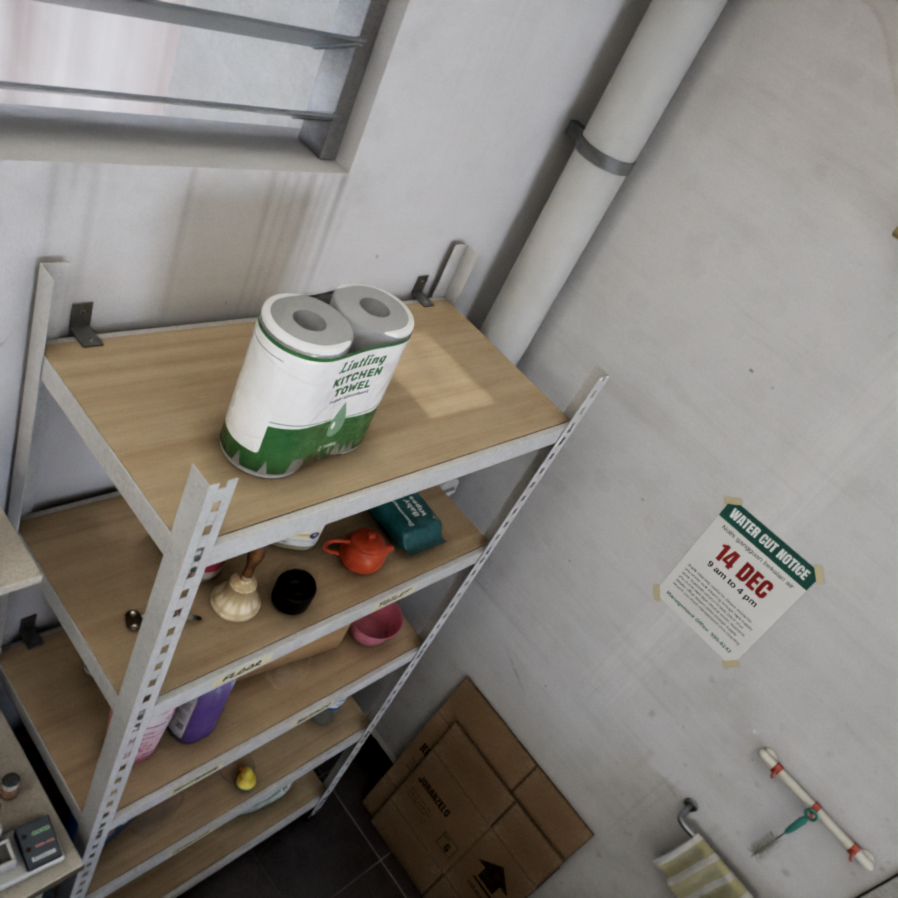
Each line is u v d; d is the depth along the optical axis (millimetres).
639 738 1922
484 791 2250
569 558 1943
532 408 1506
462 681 2274
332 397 1054
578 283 1764
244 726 1629
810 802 1647
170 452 1066
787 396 1522
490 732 2233
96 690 1563
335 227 1360
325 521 1134
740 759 1755
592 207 1566
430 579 1619
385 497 1207
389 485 1194
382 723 2588
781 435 1544
